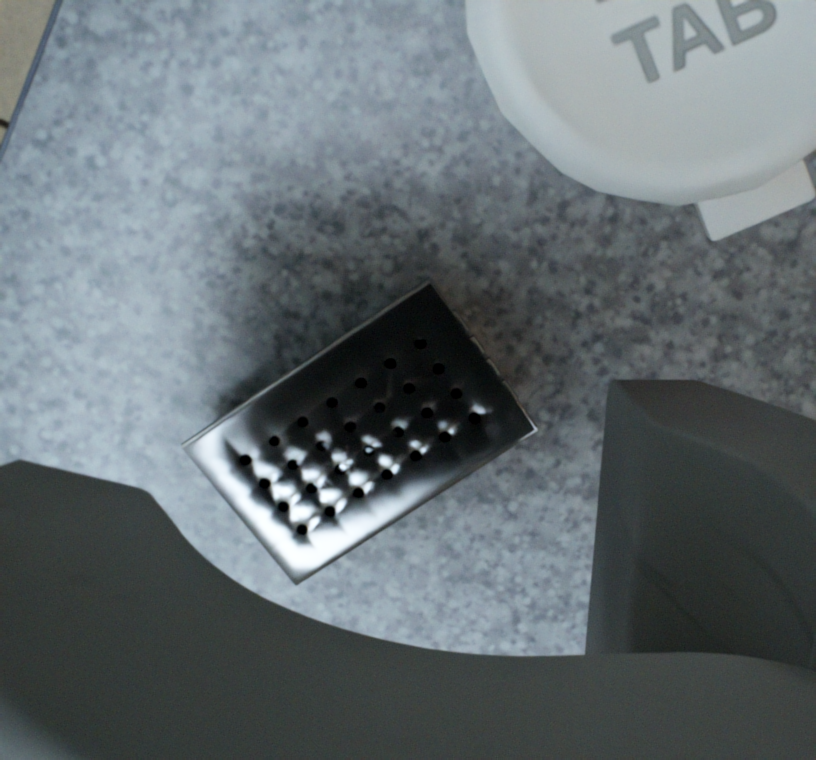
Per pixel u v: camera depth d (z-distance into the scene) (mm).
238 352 239
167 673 107
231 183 228
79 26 218
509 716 104
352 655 110
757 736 104
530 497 251
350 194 230
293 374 229
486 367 230
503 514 252
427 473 236
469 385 231
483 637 261
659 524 166
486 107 226
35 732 100
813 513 136
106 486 144
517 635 262
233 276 234
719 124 160
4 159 225
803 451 152
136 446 244
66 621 114
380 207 231
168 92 223
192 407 242
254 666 108
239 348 239
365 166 228
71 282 233
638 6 155
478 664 110
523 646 262
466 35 222
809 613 138
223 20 219
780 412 169
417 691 106
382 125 226
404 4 219
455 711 105
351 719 103
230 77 222
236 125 225
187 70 222
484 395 232
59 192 228
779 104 159
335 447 234
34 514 138
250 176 228
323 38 221
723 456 152
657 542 167
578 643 263
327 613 258
